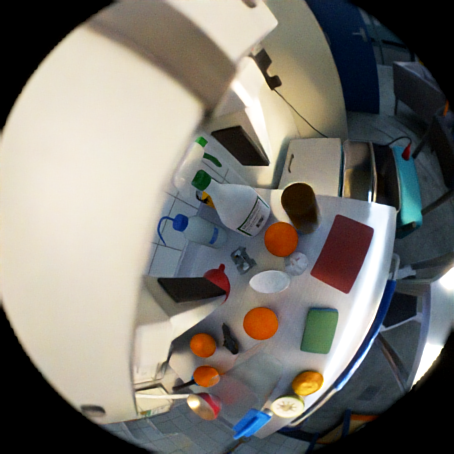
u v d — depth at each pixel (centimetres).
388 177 48.6
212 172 51.8
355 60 50.9
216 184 26.7
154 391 34.3
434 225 40.1
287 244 28.1
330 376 15.1
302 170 68.2
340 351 17.3
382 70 75.2
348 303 21.3
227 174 57.5
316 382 14.7
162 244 42.1
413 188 30.4
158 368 27.6
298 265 27.4
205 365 30.2
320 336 19.7
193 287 5.5
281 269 33.0
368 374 34.3
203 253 49.6
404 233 38.0
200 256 49.9
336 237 27.1
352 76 70.9
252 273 37.0
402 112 64.7
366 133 98.6
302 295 27.9
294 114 95.0
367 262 21.7
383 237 20.8
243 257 39.5
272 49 48.0
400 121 68.6
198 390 28.8
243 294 36.2
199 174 23.8
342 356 16.4
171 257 45.1
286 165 74.8
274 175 86.7
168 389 46.5
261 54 45.8
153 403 25.8
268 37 40.1
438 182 37.7
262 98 65.8
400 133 70.1
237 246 42.6
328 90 60.3
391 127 77.9
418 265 36.5
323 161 62.4
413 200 30.0
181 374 35.2
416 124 52.0
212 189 26.3
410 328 30.6
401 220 33.9
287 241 28.1
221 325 34.5
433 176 42.4
